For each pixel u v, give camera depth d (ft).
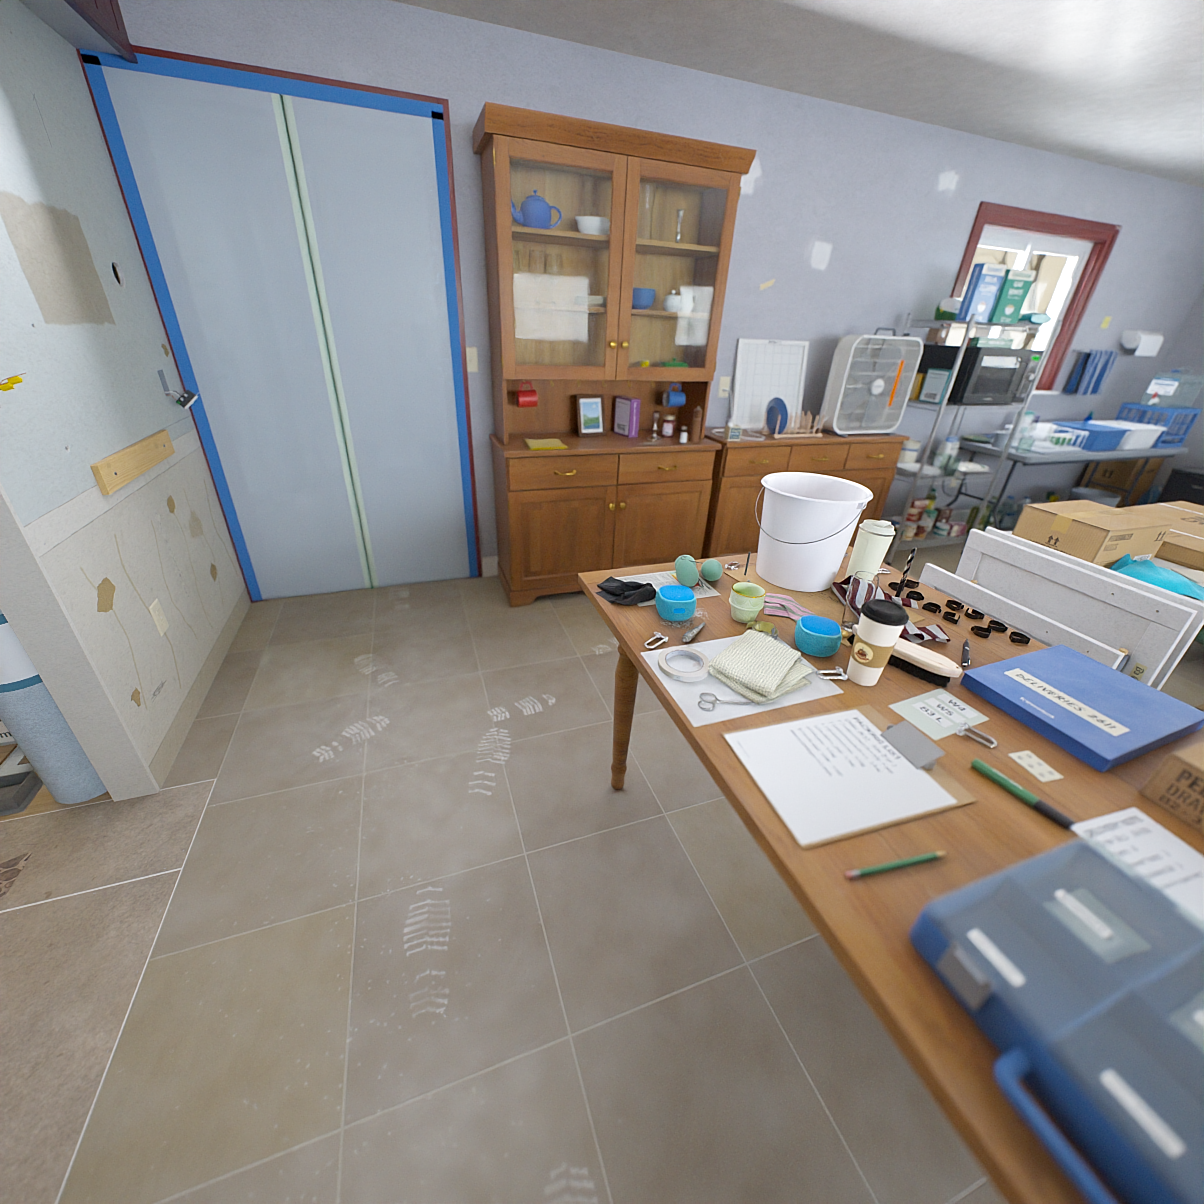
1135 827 2.446
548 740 6.216
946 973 1.763
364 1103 3.286
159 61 5.753
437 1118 3.239
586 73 7.111
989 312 9.546
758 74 7.550
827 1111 3.346
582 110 7.284
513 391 8.689
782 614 4.125
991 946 1.719
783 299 9.565
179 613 6.256
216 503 7.854
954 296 10.711
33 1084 3.293
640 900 4.530
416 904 4.417
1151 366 13.908
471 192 7.293
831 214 9.136
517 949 4.134
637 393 9.426
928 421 12.138
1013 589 5.216
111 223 5.822
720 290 8.063
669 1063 3.532
